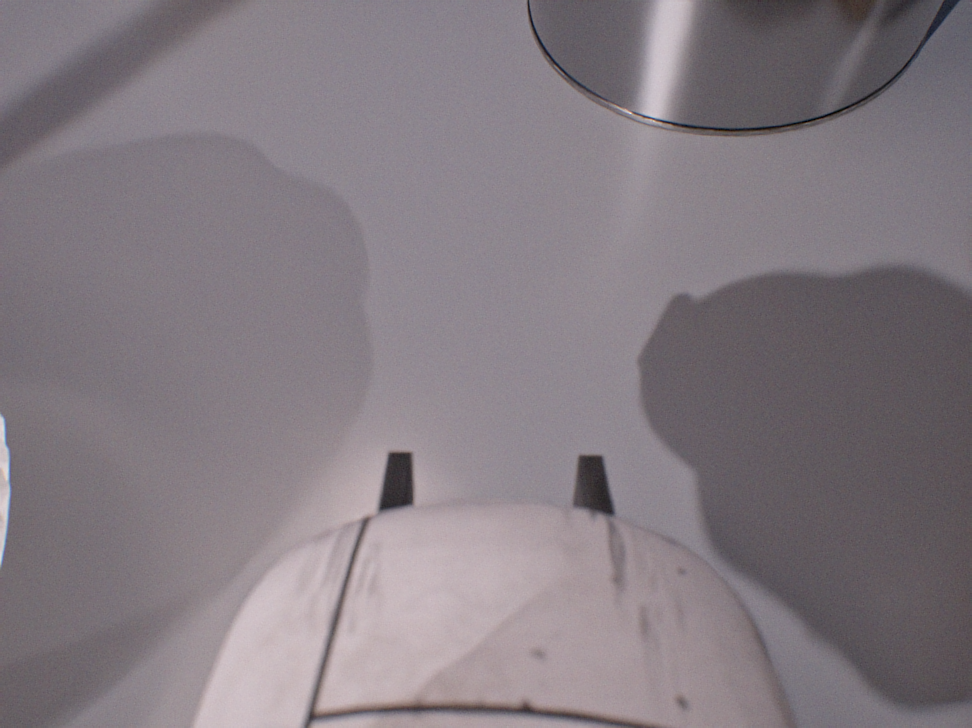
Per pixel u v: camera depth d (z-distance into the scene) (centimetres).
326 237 25.9
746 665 7.7
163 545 21.0
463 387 22.5
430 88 29.1
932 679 17.6
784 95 24.7
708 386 21.8
